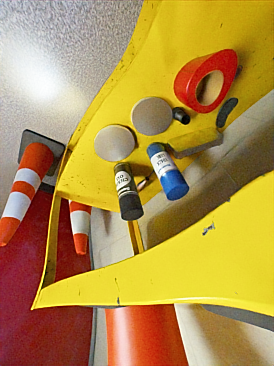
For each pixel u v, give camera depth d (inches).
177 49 10.10
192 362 13.14
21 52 20.88
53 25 19.54
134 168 20.82
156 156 16.15
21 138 30.78
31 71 22.37
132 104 13.75
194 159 21.53
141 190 22.88
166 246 2.32
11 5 18.62
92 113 27.16
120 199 15.69
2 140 30.60
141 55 10.00
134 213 14.77
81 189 22.09
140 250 24.82
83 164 18.60
